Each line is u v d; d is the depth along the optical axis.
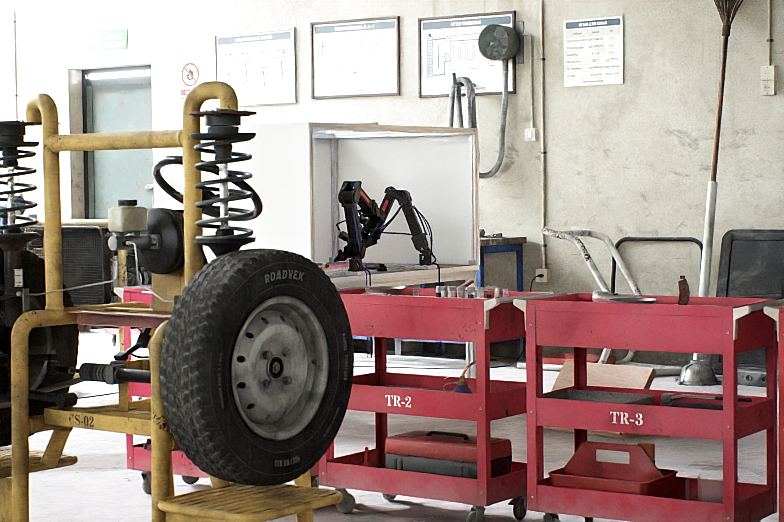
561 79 10.490
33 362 4.882
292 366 4.145
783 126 9.657
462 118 10.804
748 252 9.749
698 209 9.991
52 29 13.106
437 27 11.001
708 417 4.912
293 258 4.102
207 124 4.134
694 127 9.980
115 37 12.707
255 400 4.023
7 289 4.679
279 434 4.081
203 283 3.958
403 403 5.518
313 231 7.451
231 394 3.945
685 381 9.239
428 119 11.087
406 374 5.944
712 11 9.878
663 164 10.110
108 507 5.921
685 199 10.037
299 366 4.150
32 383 4.839
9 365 4.806
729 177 9.866
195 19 12.236
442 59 10.990
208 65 12.185
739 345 4.900
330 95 11.529
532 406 5.239
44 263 4.856
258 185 7.594
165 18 12.407
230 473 3.970
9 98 13.429
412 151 8.806
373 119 11.348
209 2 12.150
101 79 13.037
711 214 9.578
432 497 5.465
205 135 4.089
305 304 4.138
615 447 5.244
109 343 12.148
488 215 10.851
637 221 10.230
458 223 8.657
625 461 6.752
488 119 10.816
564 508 5.195
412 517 5.674
